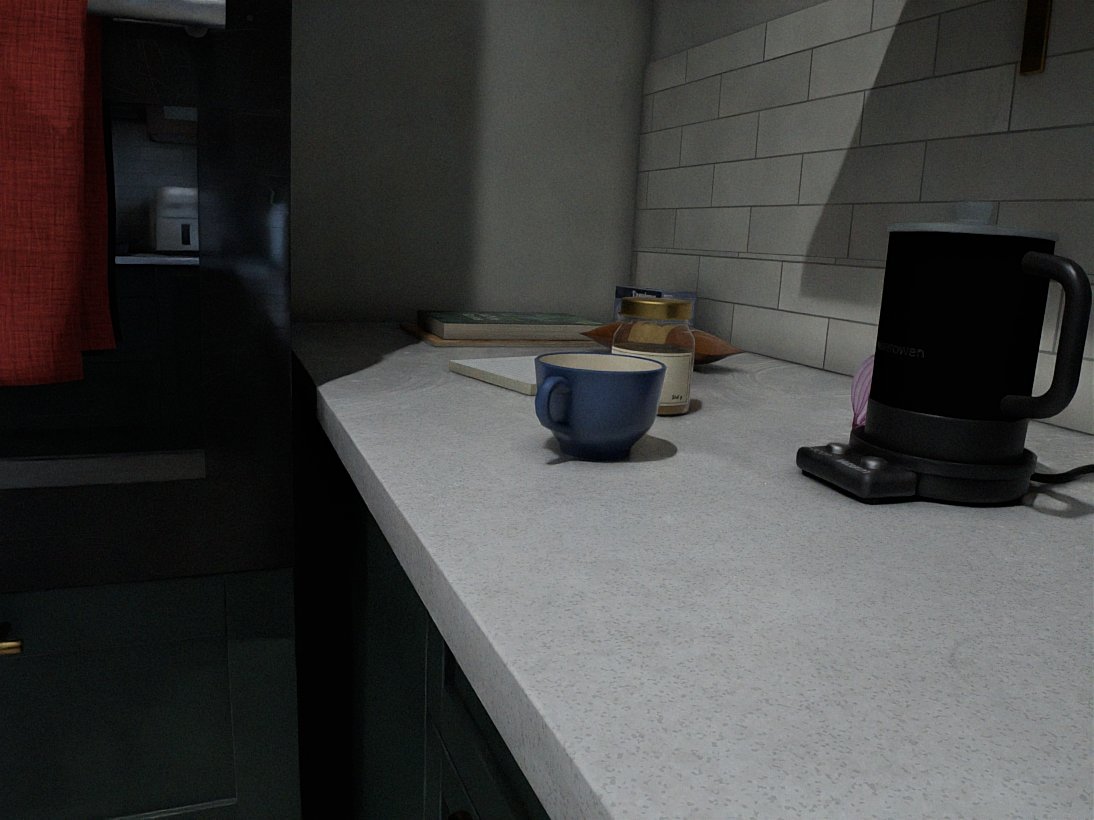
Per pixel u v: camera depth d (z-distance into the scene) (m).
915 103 0.845
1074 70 0.680
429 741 0.537
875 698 0.251
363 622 0.768
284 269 0.644
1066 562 0.376
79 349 0.544
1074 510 0.460
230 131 0.608
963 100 0.789
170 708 0.709
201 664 0.713
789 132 1.036
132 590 0.669
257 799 0.751
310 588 1.213
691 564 0.354
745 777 0.210
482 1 1.246
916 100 0.844
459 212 1.301
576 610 0.304
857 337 0.939
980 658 0.279
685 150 1.265
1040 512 0.454
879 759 0.219
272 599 0.719
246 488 0.667
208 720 0.725
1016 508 0.459
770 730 0.232
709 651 0.277
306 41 1.159
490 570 0.337
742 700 0.247
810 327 1.014
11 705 0.655
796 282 1.035
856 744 0.226
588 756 0.216
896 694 0.254
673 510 0.427
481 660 0.288
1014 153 0.740
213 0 0.533
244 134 0.612
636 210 1.417
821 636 0.292
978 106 0.773
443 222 1.294
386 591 0.656
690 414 0.681
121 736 0.697
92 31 0.538
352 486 0.800
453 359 0.919
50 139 0.505
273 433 0.667
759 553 0.371
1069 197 0.692
